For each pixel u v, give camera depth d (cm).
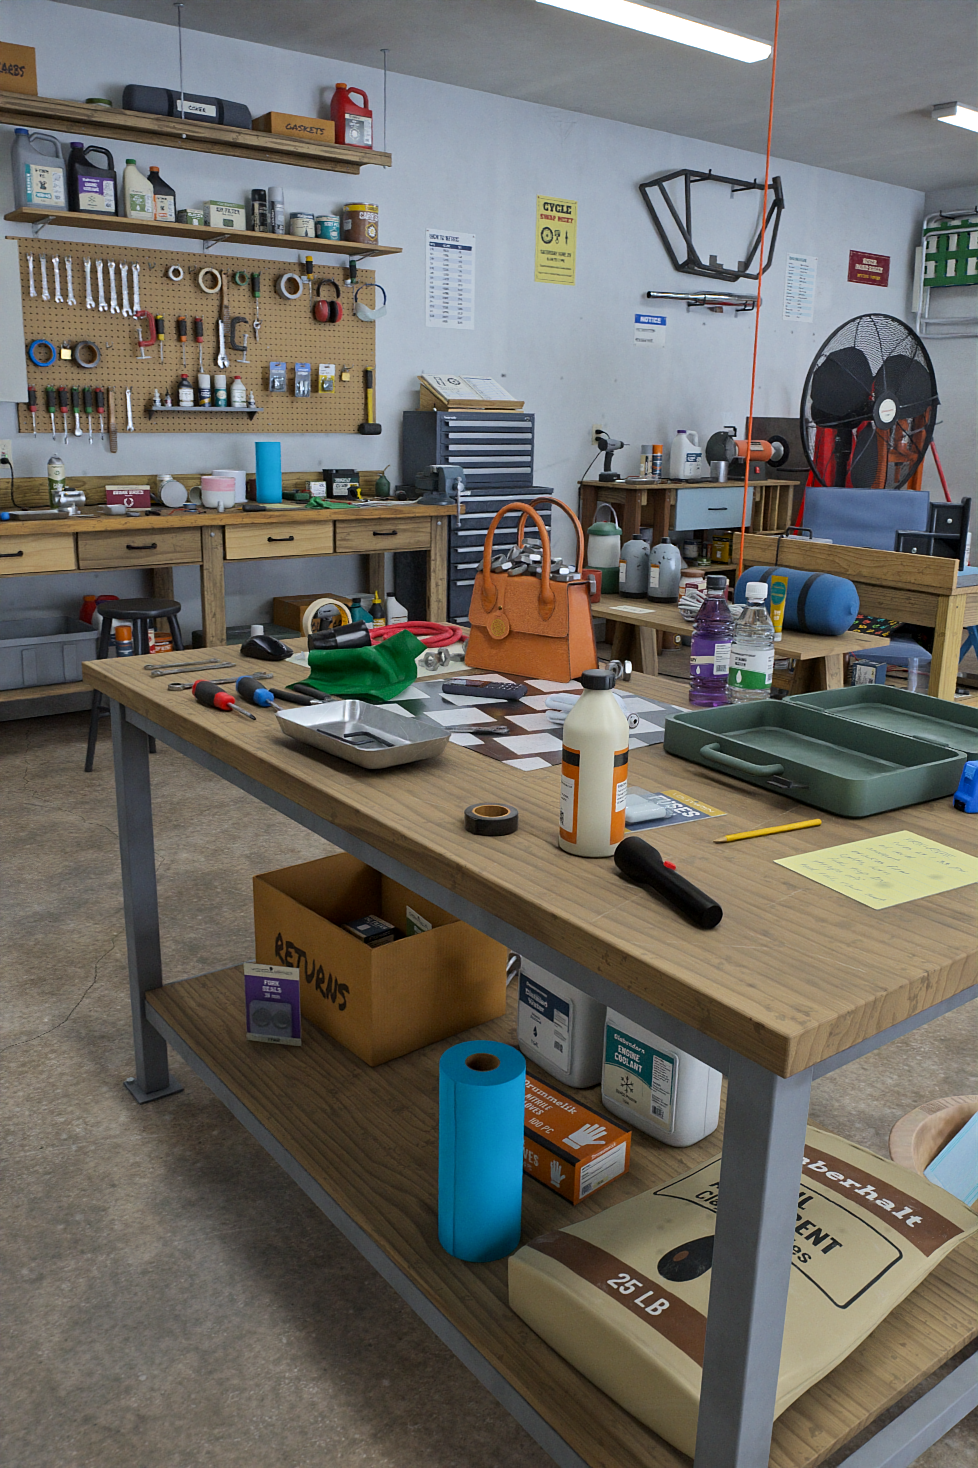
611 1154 167.6
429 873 124.3
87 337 481.2
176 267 493.3
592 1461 123.8
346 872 235.4
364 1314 173.4
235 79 496.0
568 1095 178.5
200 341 506.7
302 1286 178.8
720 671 183.3
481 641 208.2
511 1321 142.5
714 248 684.1
